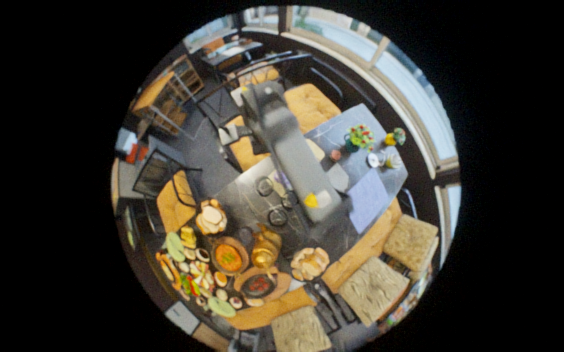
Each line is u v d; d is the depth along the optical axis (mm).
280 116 139
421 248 443
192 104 1493
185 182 918
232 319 660
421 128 528
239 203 590
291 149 150
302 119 941
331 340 908
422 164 651
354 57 593
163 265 466
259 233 418
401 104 577
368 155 651
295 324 550
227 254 517
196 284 477
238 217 580
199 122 1438
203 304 449
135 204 593
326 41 615
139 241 952
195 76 1205
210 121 838
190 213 816
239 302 491
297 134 149
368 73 631
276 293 509
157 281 831
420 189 786
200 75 1370
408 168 862
